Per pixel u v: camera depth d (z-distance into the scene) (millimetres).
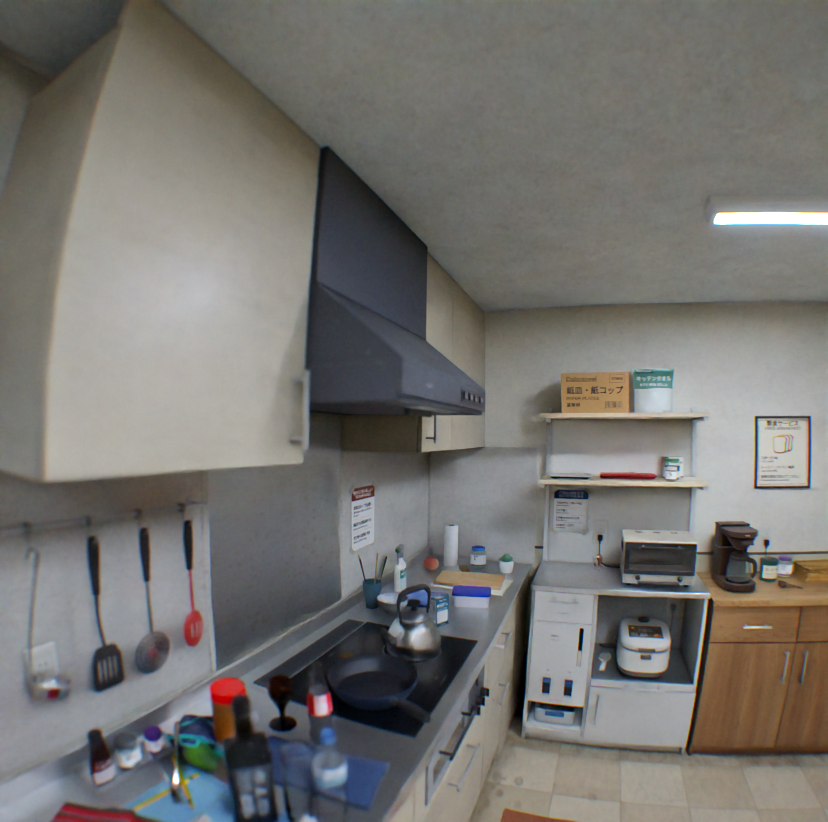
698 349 2251
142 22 537
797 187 1037
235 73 753
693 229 1417
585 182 1203
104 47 515
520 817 1477
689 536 1977
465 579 2154
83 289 520
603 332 2446
